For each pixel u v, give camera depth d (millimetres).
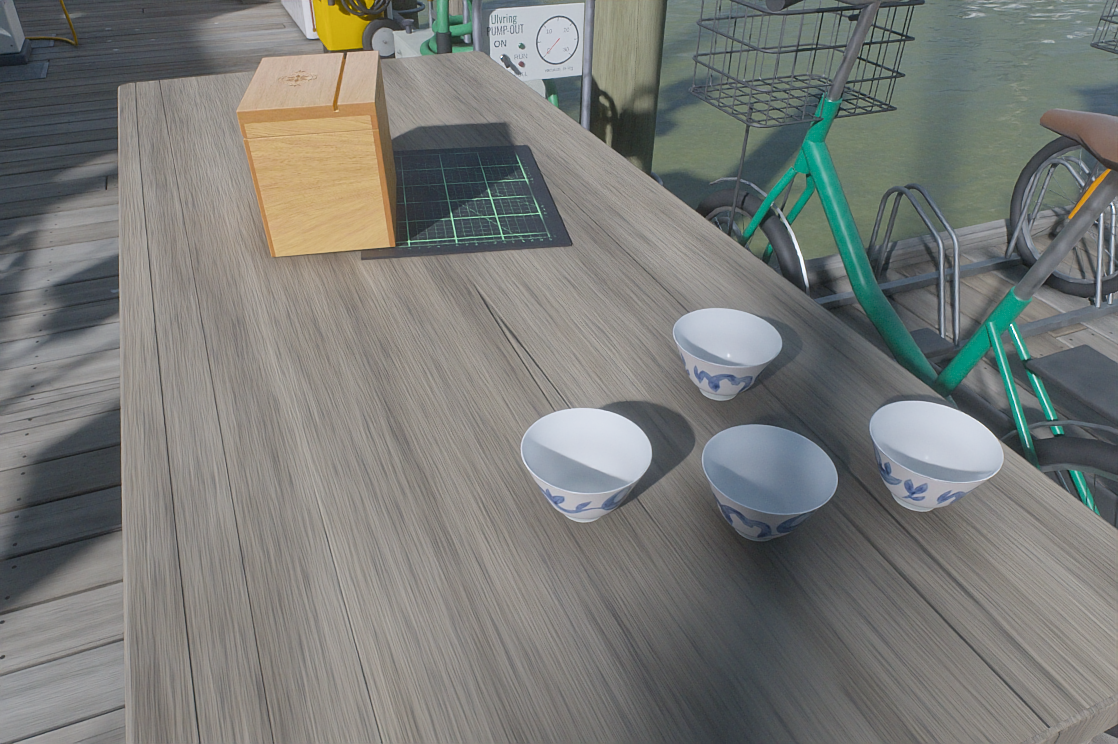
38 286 2486
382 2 4327
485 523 550
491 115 1225
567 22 2215
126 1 5680
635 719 436
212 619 482
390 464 595
